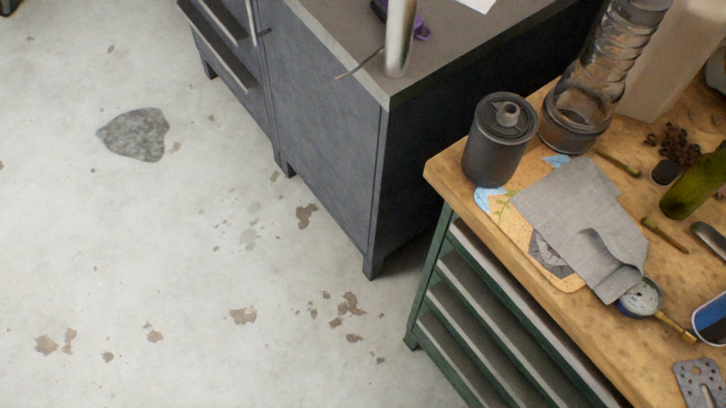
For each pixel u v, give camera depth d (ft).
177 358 5.148
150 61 6.750
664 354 2.371
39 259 5.547
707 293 2.504
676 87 2.695
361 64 2.984
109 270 5.517
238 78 5.138
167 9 7.151
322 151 4.633
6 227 5.693
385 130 3.453
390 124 3.410
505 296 3.064
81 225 5.730
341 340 5.273
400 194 4.340
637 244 2.538
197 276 5.518
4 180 5.941
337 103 3.848
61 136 6.218
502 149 2.406
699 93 3.034
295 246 5.699
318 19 3.195
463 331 3.533
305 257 5.647
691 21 2.406
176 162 6.111
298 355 5.196
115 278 5.482
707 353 2.379
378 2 3.273
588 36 4.415
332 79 3.706
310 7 3.236
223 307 5.383
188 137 6.265
